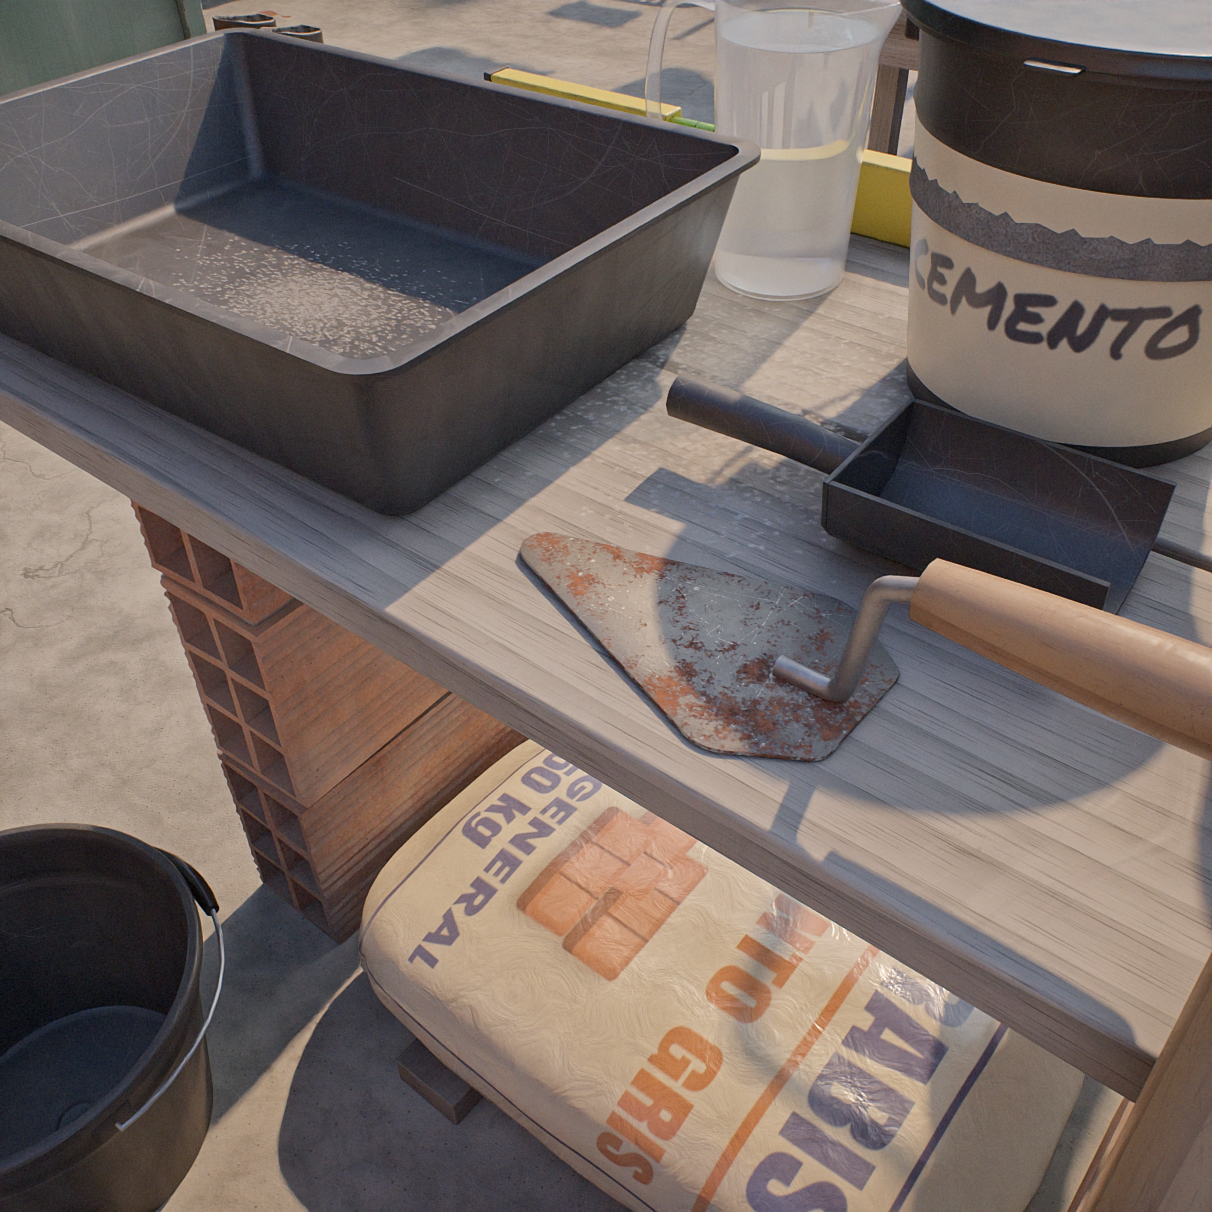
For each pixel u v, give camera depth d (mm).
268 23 2359
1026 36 459
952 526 479
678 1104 854
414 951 974
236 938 1160
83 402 657
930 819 423
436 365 512
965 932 387
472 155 769
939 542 487
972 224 535
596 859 1011
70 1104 1026
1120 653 358
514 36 3494
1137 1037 358
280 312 723
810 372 662
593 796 1065
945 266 565
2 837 977
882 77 1721
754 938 948
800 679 468
